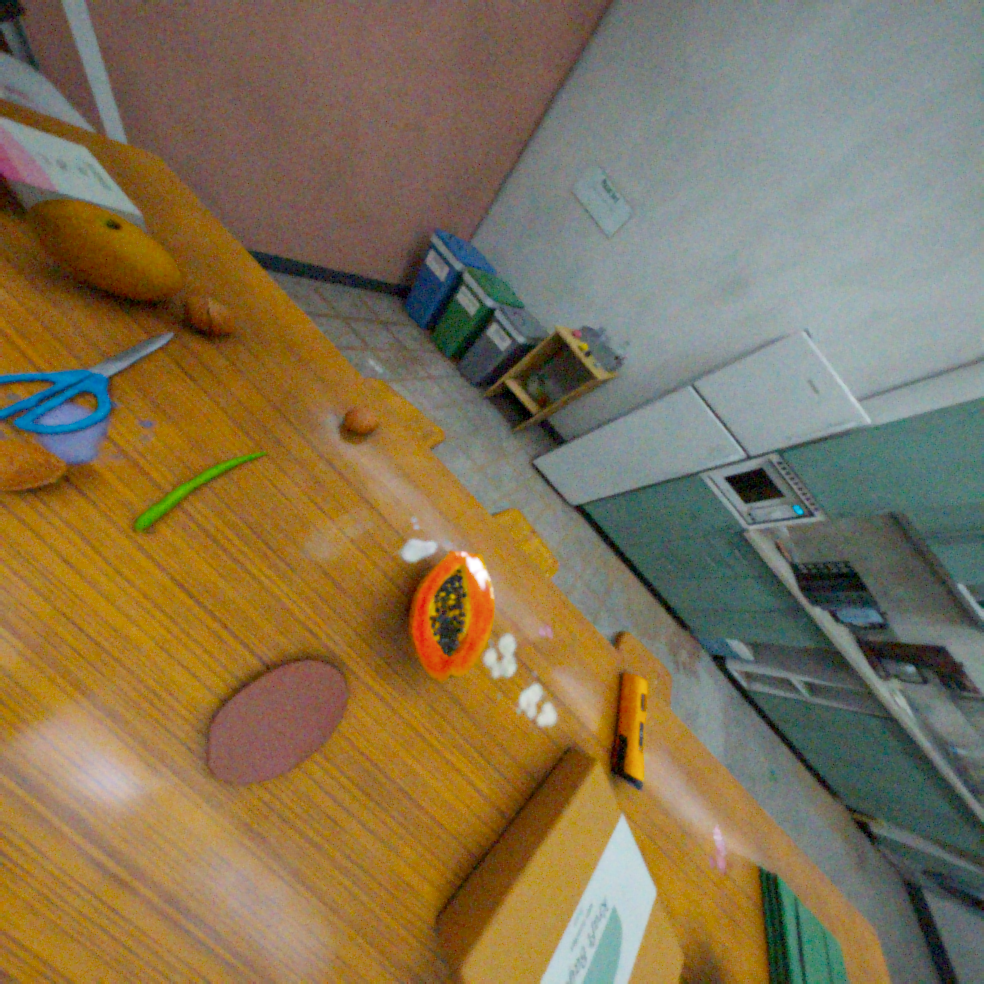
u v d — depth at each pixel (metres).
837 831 2.340
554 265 1.837
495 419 2.187
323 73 1.012
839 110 1.077
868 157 1.097
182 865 0.164
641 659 0.891
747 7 1.061
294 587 0.255
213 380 0.296
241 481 0.269
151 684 0.186
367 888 0.200
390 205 1.539
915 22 0.932
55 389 0.220
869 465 1.199
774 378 1.180
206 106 0.958
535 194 1.689
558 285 1.888
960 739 2.141
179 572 0.217
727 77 1.160
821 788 2.523
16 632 0.167
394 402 0.778
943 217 1.085
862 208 1.163
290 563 0.261
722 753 1.923
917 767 1.886
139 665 0.187
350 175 1.329
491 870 0.233
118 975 0.141
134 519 0.216
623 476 1.803
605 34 1.256
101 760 0.164
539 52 1.244
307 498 0.296
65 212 0.220
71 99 0.834
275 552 0.259
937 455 1.084
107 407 0.233
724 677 2.423
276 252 1.484
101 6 0.737
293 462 0.305
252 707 0.199
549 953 0.212
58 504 0.198
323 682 0.227
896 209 1.126
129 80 0.850
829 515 1.371
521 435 2.304
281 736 0.202
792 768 2.385
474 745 0.281
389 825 0.221
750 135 1.205
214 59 0.884
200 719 0.191
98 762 0.164
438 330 2.075
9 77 0.702
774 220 1.292
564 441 2.532
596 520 2.171
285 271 1.595
